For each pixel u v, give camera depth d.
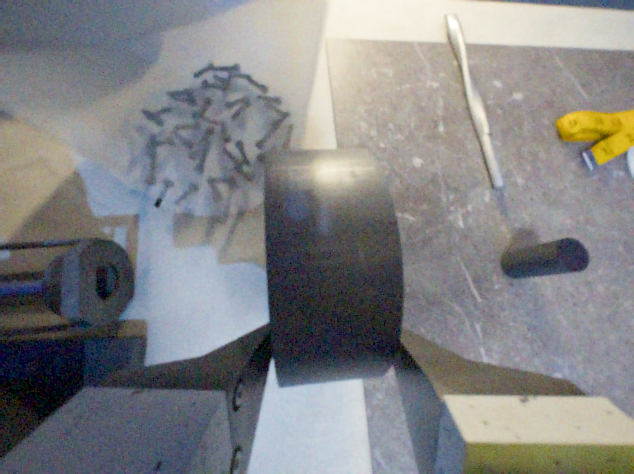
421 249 0.220
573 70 0.292
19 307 0.185
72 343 0.169
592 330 0.215
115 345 0.171
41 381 0.162
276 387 0.187
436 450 0.064
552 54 0.296
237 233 0.213
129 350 0.171
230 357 0.083
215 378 0.070
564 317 0.216
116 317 0.173
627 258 0.236
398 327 0.093
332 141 0.244
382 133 0.247
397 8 0.297
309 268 0.086
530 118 0.268
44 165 0.214
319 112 0.251
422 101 0.261
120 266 0.181
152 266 0.201
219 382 0.069
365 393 0.188
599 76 0.294
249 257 0.209
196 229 0.211
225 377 0.071
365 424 0.186
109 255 0.170
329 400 0.188
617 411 0.055
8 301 0.183
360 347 0.095
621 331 0.218
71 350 0.168
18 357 0.164
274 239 0.087
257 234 0.215
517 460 0.050
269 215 0.089
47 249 0.197
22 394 0.147
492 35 0.300
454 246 0.224
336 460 0.179
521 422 0.053
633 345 0.215
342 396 0.189
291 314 0.087
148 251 0.203
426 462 0.070
